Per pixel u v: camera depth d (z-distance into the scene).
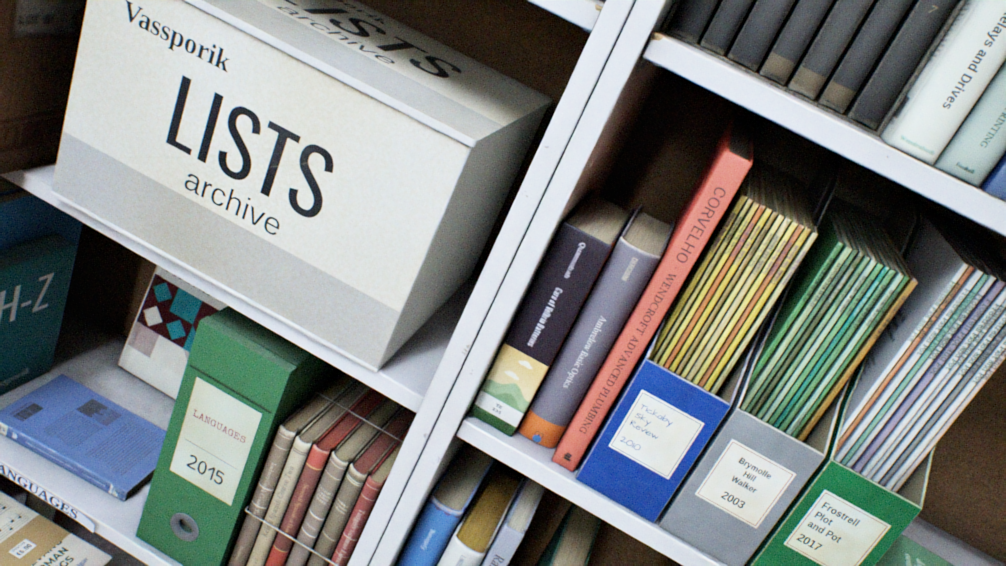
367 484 0.756
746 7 0.567
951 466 0.851
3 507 1.032
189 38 0.635
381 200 0.637
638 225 0.683
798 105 0.533
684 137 0.826
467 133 0.604
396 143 0.618
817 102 0.575
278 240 0.673
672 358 0.657
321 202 0.651
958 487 0.856
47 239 0.917
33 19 0.665
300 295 0.685
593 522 0.846
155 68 0.652
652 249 0.640
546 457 0.687
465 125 0.621
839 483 0.611
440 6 0.856
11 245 0.883
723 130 0.813
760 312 0.628
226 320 0.758
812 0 0.546
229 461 0.784
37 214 0.896
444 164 0.613
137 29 0.645
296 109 0.631
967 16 0.508
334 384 0.862
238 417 0.764
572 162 0.578
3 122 0.684
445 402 0.679
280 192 0.658
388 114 0.612
